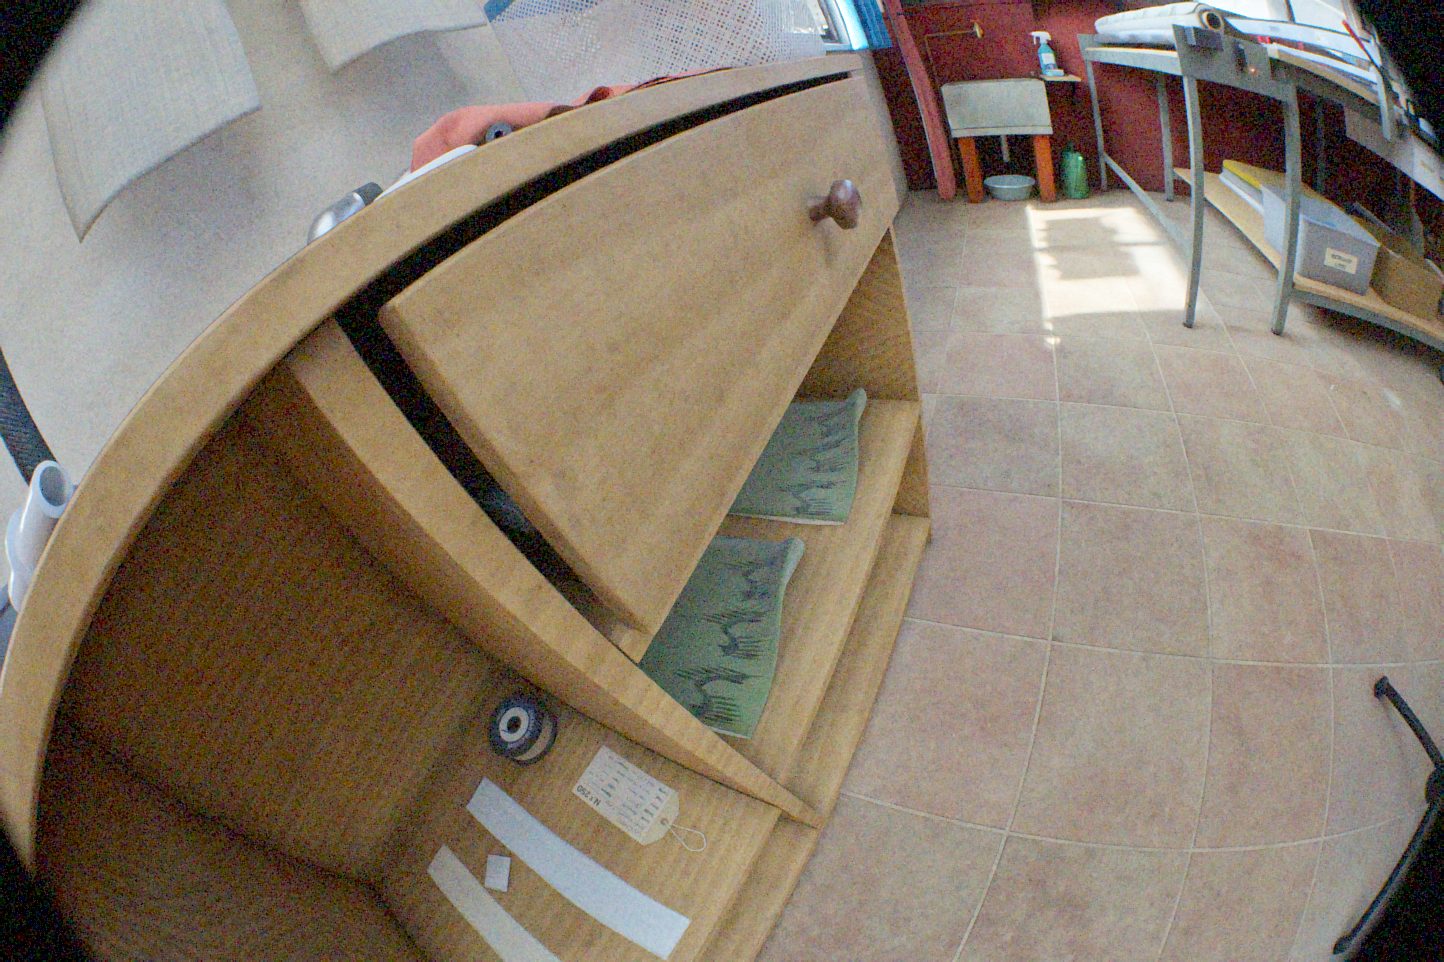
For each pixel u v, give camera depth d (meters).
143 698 0.202
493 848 0.412
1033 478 0.862
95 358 0.174
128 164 0.114
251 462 0.326
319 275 0.082
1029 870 0.419
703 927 0.310
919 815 0.543
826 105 0.289
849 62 0.348
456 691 0.535
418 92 0.409
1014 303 1.300
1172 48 0.810
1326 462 0.495
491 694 0.576
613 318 0.156
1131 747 0.464
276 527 0.352
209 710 0.268
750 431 0.235
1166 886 0.291
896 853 0.515
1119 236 1.398
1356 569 0.340
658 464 0.183
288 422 0.150
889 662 0.672
